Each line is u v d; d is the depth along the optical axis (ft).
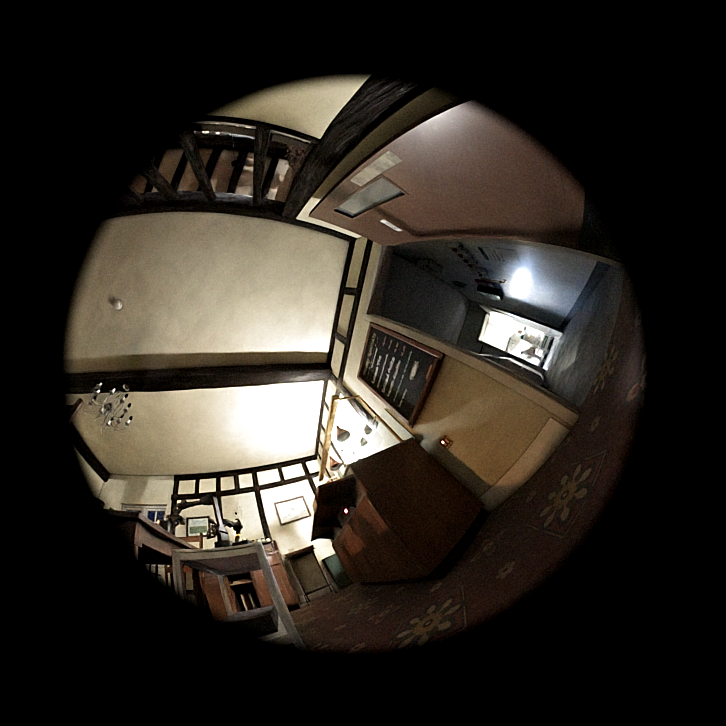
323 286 7.600
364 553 2.797
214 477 8.056
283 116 0.808
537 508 1.031
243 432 8.581
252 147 2.883
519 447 2.226
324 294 7.810
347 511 3.542
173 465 6.498
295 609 2.509
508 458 2.377
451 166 1.137
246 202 3.894
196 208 3.099
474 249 4.293
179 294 4.429
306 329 8.148
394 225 3.473
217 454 8.113
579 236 0.827
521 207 1.189
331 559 5.226
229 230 4.448
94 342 2.348
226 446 8.280
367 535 2.683
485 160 0.806
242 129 1.021
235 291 5.707
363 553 2.851
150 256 3.055
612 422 0.531
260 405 8.524
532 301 6.009
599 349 1.281
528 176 0.664
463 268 6.529
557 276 2.812
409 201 2.289
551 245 1.539
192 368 5.736
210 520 2.350
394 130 1.078
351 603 1.948
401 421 5.019
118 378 3.231
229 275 5.292
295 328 7.835
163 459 5.992
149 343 4.267
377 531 2.398
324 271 7.278
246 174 3.729
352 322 7.152
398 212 2.803
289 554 4.769
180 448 6.551
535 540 0.630
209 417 7.099
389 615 0.921
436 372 3.897
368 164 1.524
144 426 4.916
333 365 8.922
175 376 4.925
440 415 3.883
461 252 4.639
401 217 2.986
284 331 7.614
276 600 0.932
